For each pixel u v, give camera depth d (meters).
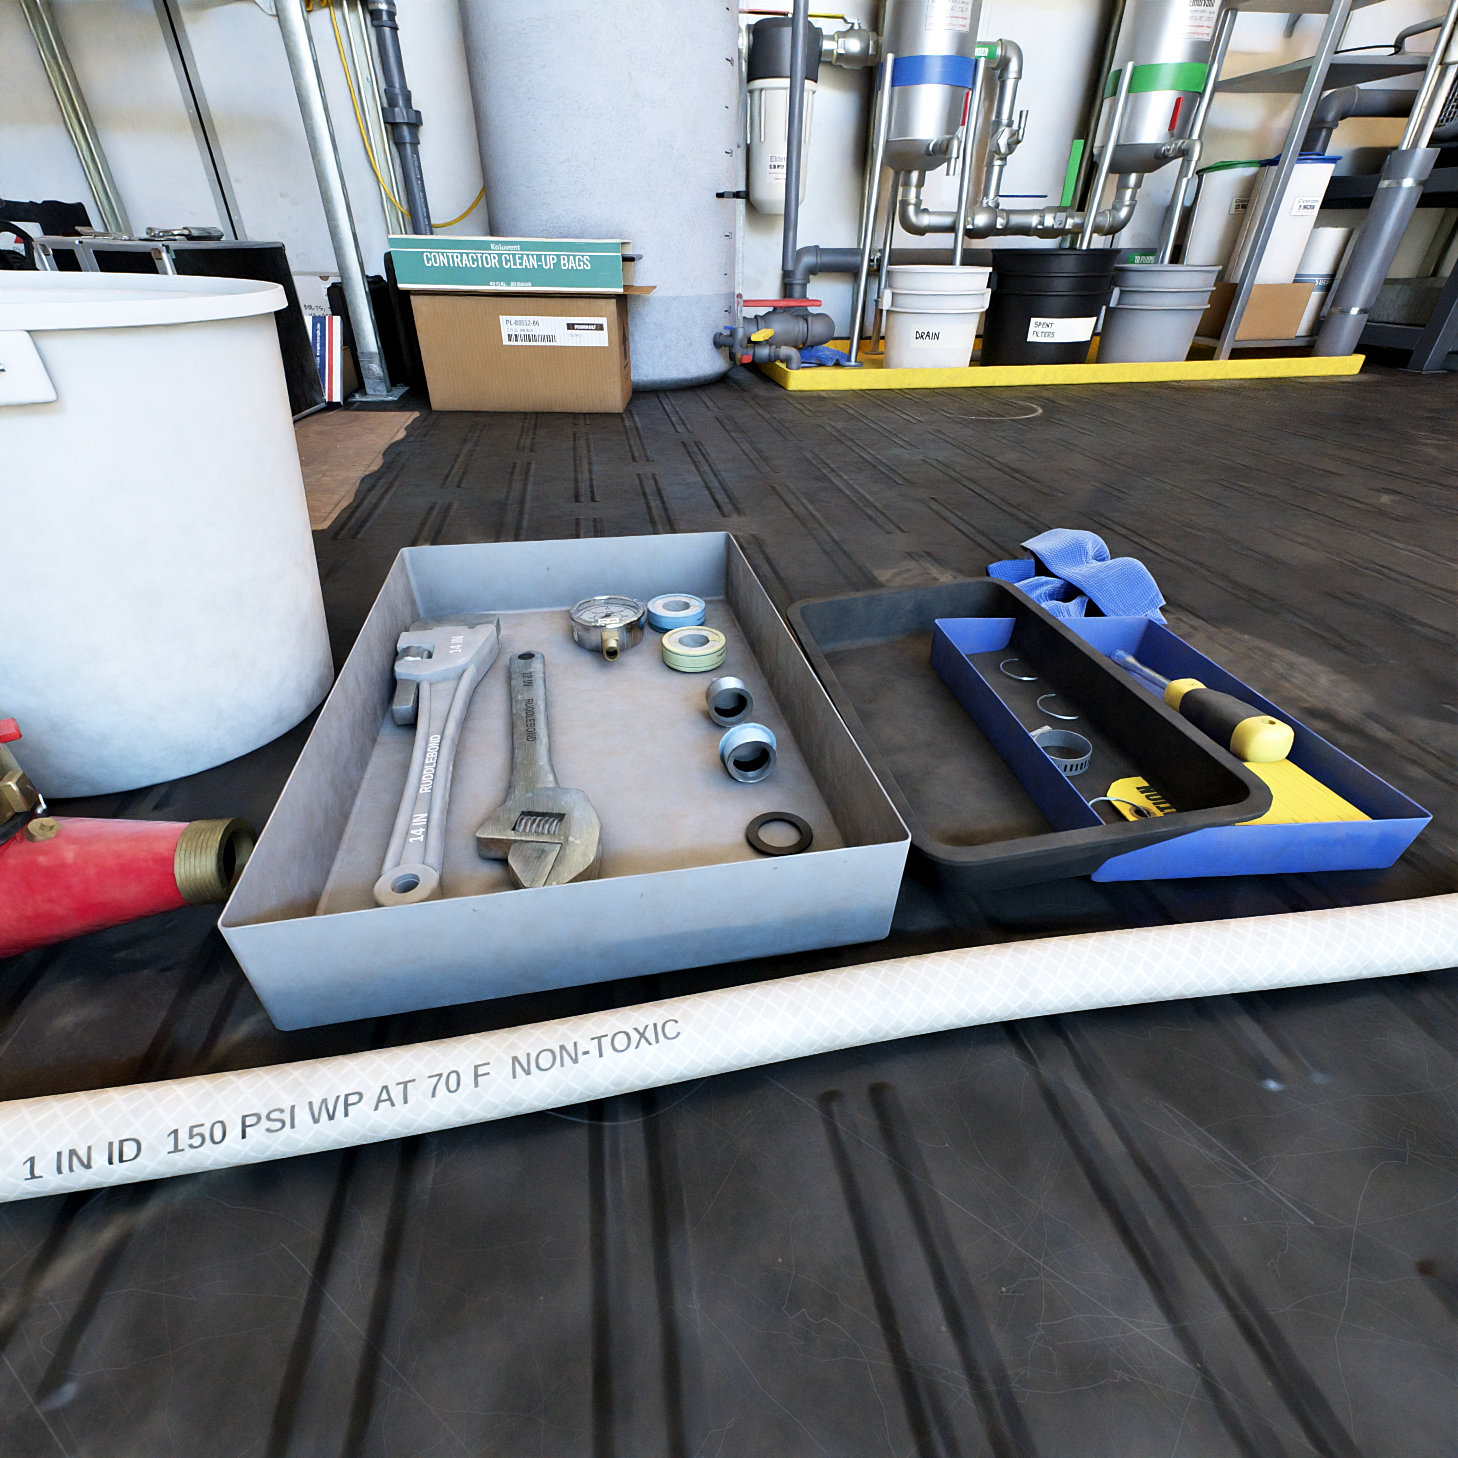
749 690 0.616
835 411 1.630
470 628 0.634
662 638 0.695
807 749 0.523
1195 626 0.732
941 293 1.813
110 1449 0.235
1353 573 0.850
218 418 0.443
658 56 1.496
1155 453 1.324
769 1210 0.289
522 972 0.358
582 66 1.478
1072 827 0.440
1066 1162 0.306
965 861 0.383
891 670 0.635
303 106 1.432
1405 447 1.359
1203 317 2.172
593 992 0.370
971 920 0.412
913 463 1.257
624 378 1.609
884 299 1.893
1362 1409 0.245
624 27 1.457
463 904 0.328
